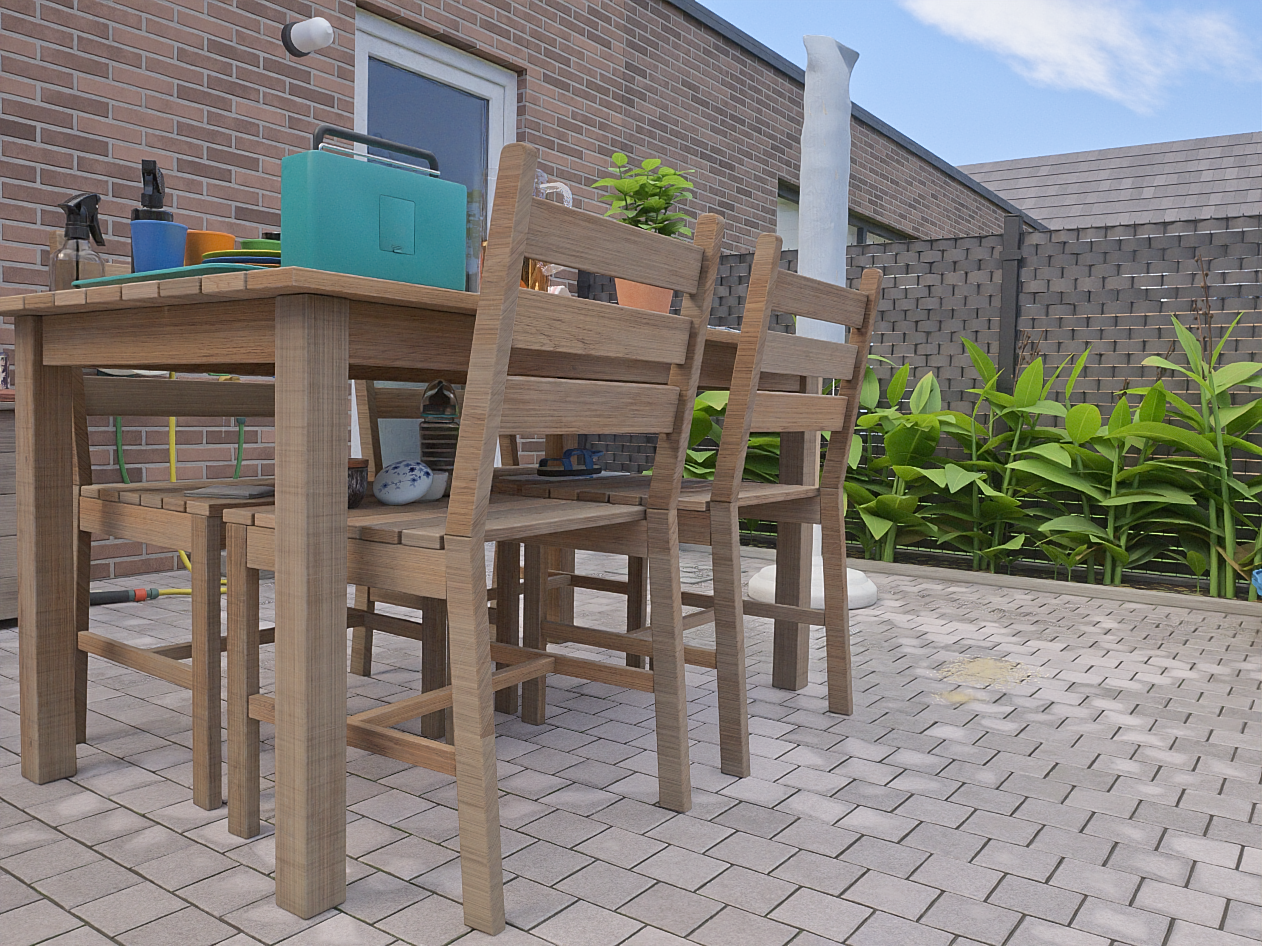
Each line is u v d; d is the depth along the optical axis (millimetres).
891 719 2000
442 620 1810
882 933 1170
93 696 2020
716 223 1444
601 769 1685
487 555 4073
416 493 1480
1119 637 2797
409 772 1650
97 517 1649
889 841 1432
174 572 3491
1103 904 1250
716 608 1674
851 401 1988
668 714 1517
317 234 1130
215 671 1466
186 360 1291
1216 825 1502
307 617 1145
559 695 2116
